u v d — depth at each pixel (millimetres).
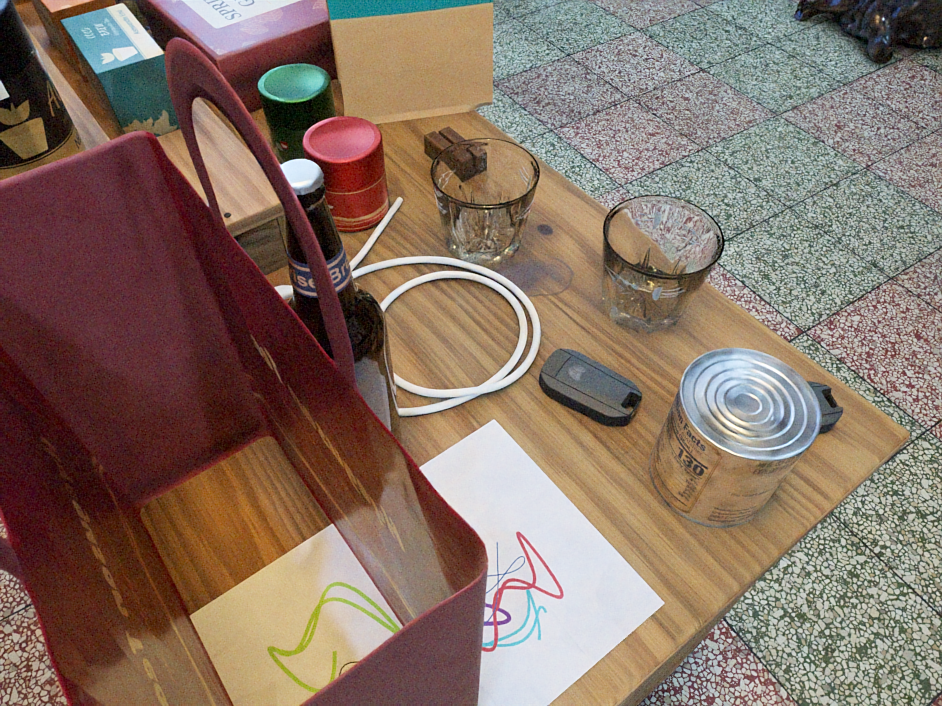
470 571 213
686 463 423
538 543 447
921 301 1554
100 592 247
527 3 2444
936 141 1928
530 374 532
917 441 1328
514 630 413
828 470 480
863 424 503
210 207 268
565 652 405
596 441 495
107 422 399
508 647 407
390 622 416
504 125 1983
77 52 599
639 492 470
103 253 329
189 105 214
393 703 213
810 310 1538
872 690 1056
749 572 435
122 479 438
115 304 351
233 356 427
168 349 392
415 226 638
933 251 1654
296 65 666
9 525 193
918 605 1135
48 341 342
